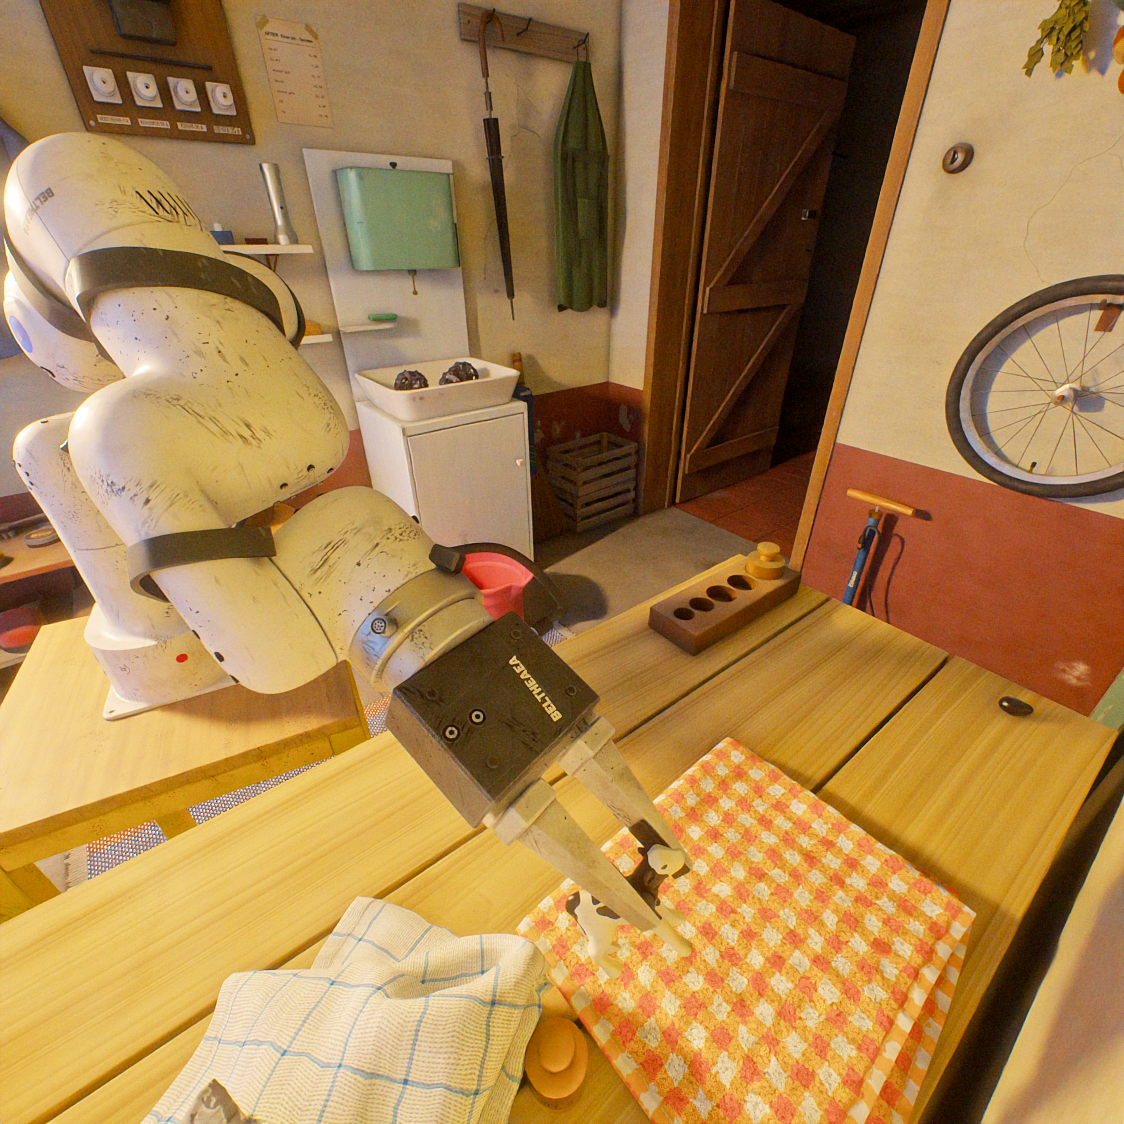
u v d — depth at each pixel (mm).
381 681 284
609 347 2495
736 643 605
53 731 532
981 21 1231
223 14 1318
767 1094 274
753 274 2427
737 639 611
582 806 432
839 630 624
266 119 1456
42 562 1325
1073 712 517
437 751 250
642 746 483
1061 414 1342
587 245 2098
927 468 1618
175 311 262
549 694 283
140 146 1335
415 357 1940
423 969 308
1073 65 1087
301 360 298
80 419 246
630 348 2399
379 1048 255
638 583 2170
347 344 1785
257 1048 269
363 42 1515
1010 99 1235
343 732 552
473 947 315
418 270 1826
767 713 516
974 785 448
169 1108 276
